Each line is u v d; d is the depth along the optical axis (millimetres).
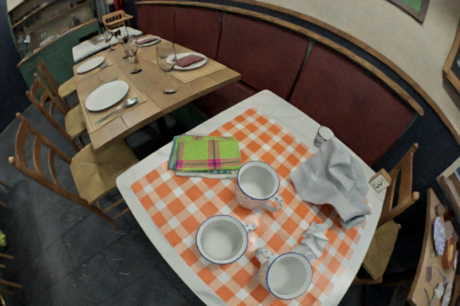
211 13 1047
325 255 337
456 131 267
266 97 678
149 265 880
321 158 473
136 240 963
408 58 388
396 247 821
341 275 302
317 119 930
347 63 642
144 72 753
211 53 1275
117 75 711
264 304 273
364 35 513
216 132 542
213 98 1094
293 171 441
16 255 558
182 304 757
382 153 690
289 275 297
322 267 320
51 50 1339
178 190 420
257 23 871
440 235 290
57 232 854
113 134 512
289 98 1062
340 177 417
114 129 525
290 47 823
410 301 182
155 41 988
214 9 1011
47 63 1411
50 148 596
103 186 703
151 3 1451
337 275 303
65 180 1123
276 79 1004
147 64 807
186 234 360
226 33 1070
